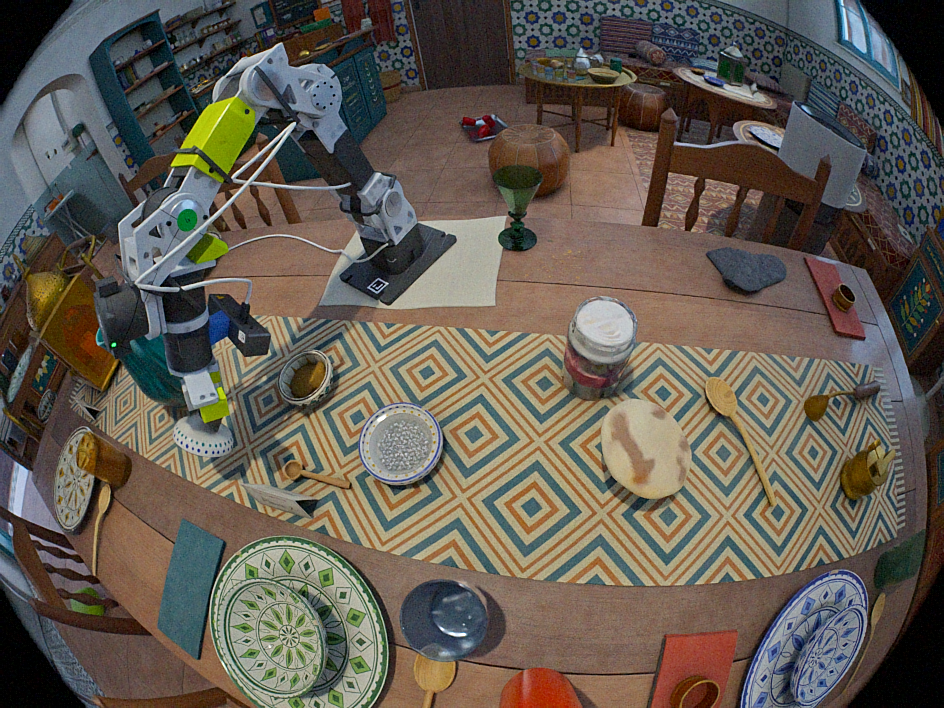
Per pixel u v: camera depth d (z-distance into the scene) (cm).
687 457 32.9
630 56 240.3
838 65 116.6
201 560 35.5
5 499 107.6
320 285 62.1
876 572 20.0
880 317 41.9
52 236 134.4
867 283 46.9
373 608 31.0
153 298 25.1
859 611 15.3
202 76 261.3
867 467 25.1
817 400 35.0
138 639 76.6
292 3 250.0
